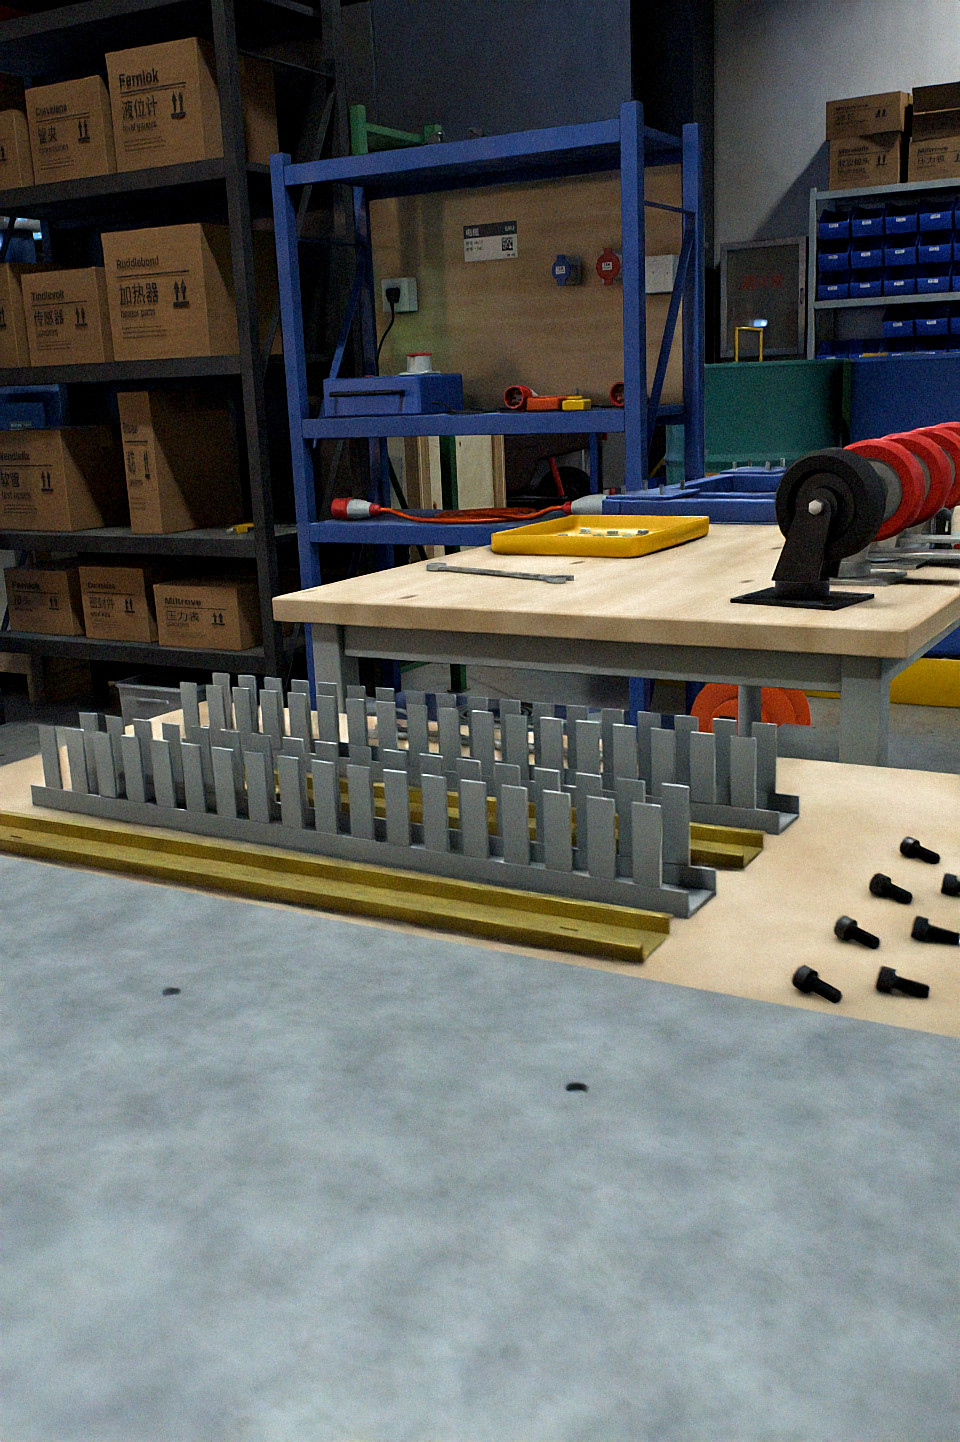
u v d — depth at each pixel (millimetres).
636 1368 277
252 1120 377
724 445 4357
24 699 4819
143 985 467
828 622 1163
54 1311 302
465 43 10815
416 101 11137
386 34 11130
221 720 801
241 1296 304
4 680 5161
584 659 1310
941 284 9051
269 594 3737
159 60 3562
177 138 3593
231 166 3477
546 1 10418
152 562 4166
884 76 9382
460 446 6565
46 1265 318
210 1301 303
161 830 684
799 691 3352
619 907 540
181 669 4380
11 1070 411
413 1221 329
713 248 10216
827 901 557
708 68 9839
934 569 1434
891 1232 317
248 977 469
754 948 515
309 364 4062
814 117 9666
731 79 9883
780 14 9619
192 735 703
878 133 9082
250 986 462
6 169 3949
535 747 729
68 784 772
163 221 4242
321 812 632
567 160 3435
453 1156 356
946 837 626
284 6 3636
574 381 3603
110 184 3682
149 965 483
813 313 9482
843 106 9152
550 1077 394
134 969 480
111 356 3935
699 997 440
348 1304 300
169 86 3566
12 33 3727
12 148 3916
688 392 3450
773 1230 320
